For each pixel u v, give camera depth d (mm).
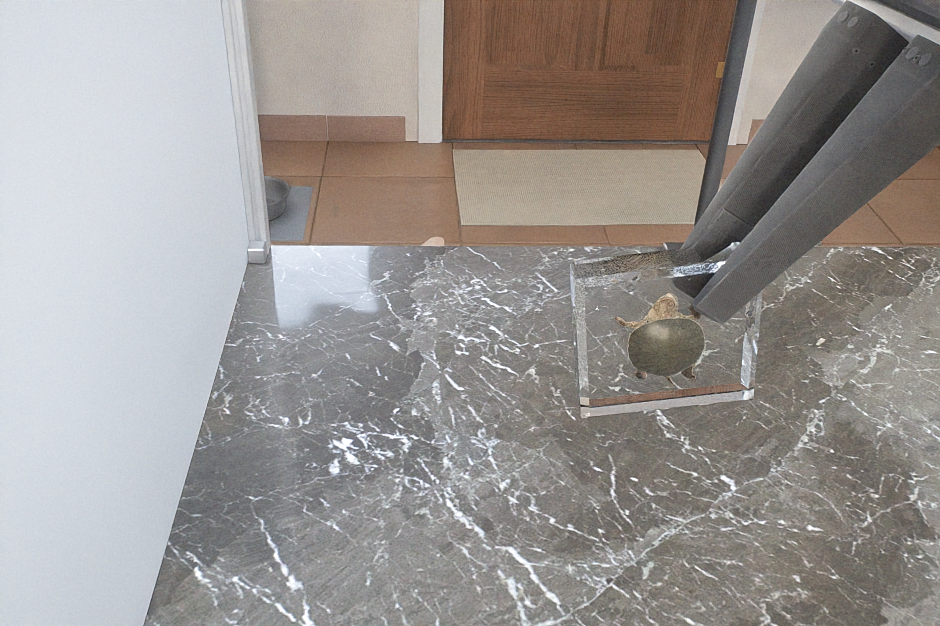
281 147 2955
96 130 528
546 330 915
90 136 518
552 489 733
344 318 921
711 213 375
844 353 898
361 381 839
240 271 961
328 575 657
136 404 602
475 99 2959
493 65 2907
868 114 323
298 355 869
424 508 712
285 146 2962
